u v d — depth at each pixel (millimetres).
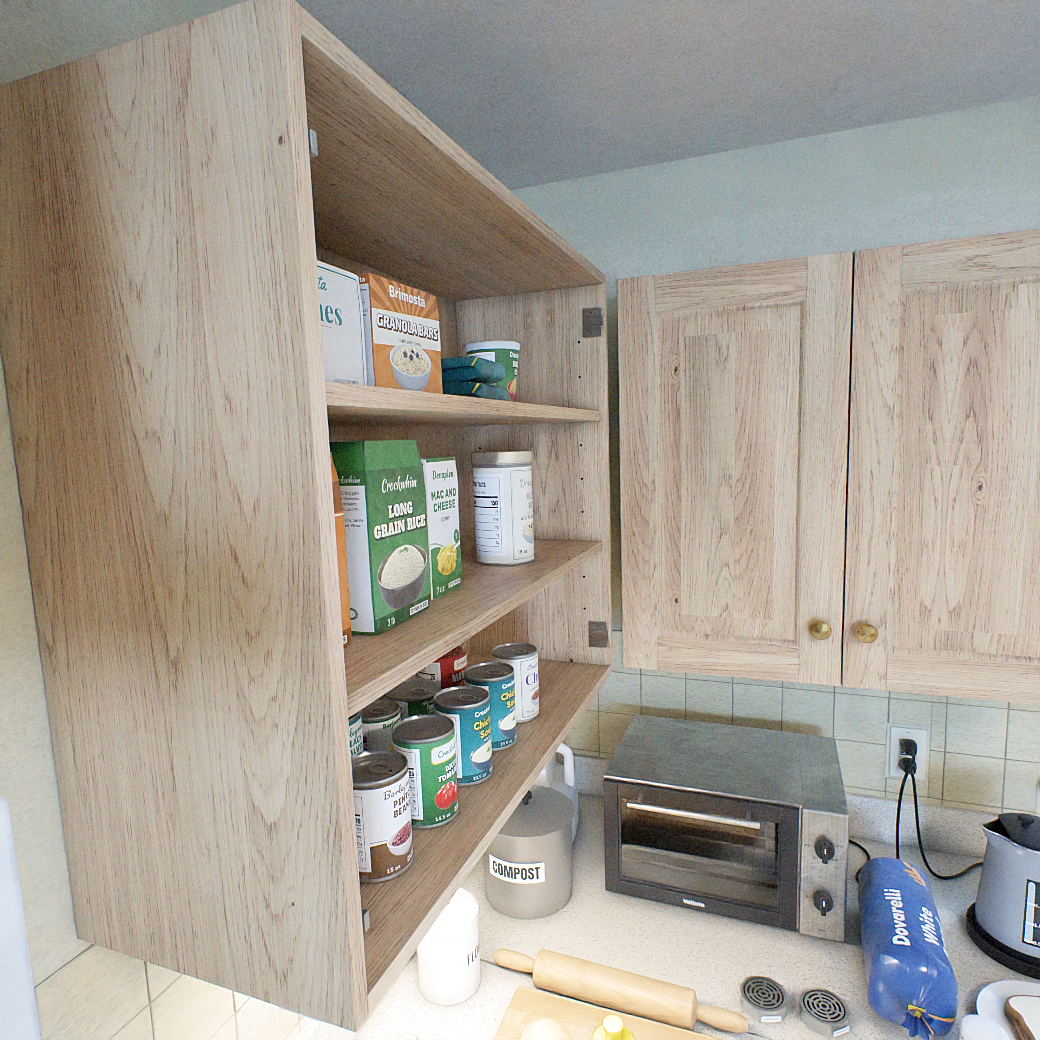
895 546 1167
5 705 592
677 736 1499
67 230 536
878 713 1503
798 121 1336
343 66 502
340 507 656
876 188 1376
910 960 1027
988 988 1093
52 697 619
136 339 525
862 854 1478
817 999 1080
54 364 561
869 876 1241
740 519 1249
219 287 489
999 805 1440
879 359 1133
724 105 1261
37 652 617
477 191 759
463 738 872
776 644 1255
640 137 1384
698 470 1265
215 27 462
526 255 1029
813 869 1203
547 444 1316
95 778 612
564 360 1282
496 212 830
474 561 1128
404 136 617
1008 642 1124
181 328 507
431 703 1008
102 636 583
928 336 1106
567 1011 1072
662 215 1531
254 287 478
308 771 519
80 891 642
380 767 717
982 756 1442
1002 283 1063
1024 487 1085
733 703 1616
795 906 1222
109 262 524
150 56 484
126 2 690
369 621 706
